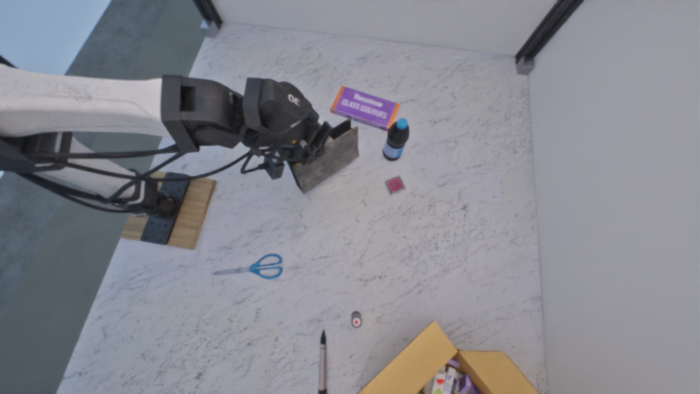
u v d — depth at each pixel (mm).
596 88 538
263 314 594
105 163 421
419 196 680
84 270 1381
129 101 279
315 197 679
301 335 581
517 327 585
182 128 301
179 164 709
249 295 607
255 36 847
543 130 687
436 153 718
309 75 799
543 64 727
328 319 591
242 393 548
